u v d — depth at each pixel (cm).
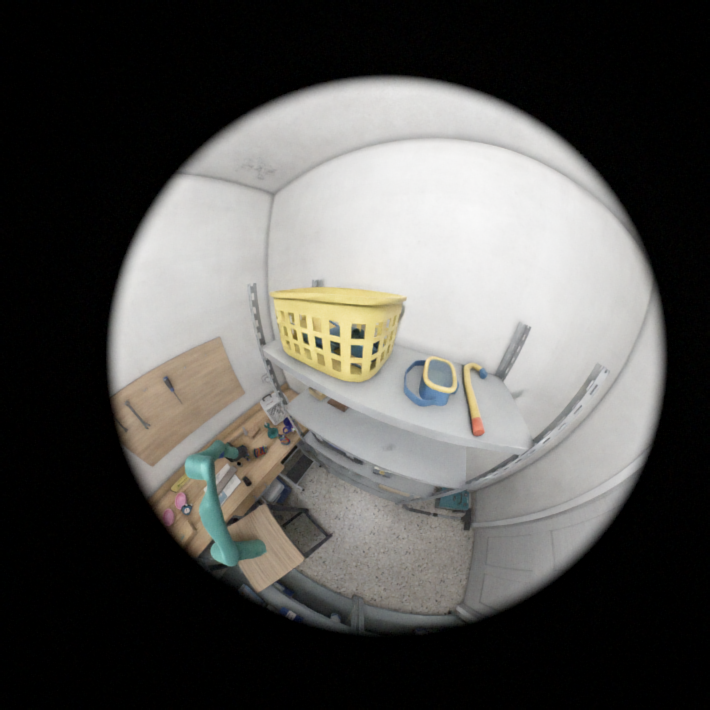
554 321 28.2
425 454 48.6
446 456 47.6
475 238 30.1
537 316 31.4
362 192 32.1
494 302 37.2
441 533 65.8
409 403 29.2
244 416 72.6
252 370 80.6
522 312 33.8
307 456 115.0
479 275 35.5
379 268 46.8
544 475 39.2
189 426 26.5
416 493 54.4
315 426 52.7
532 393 42.3
